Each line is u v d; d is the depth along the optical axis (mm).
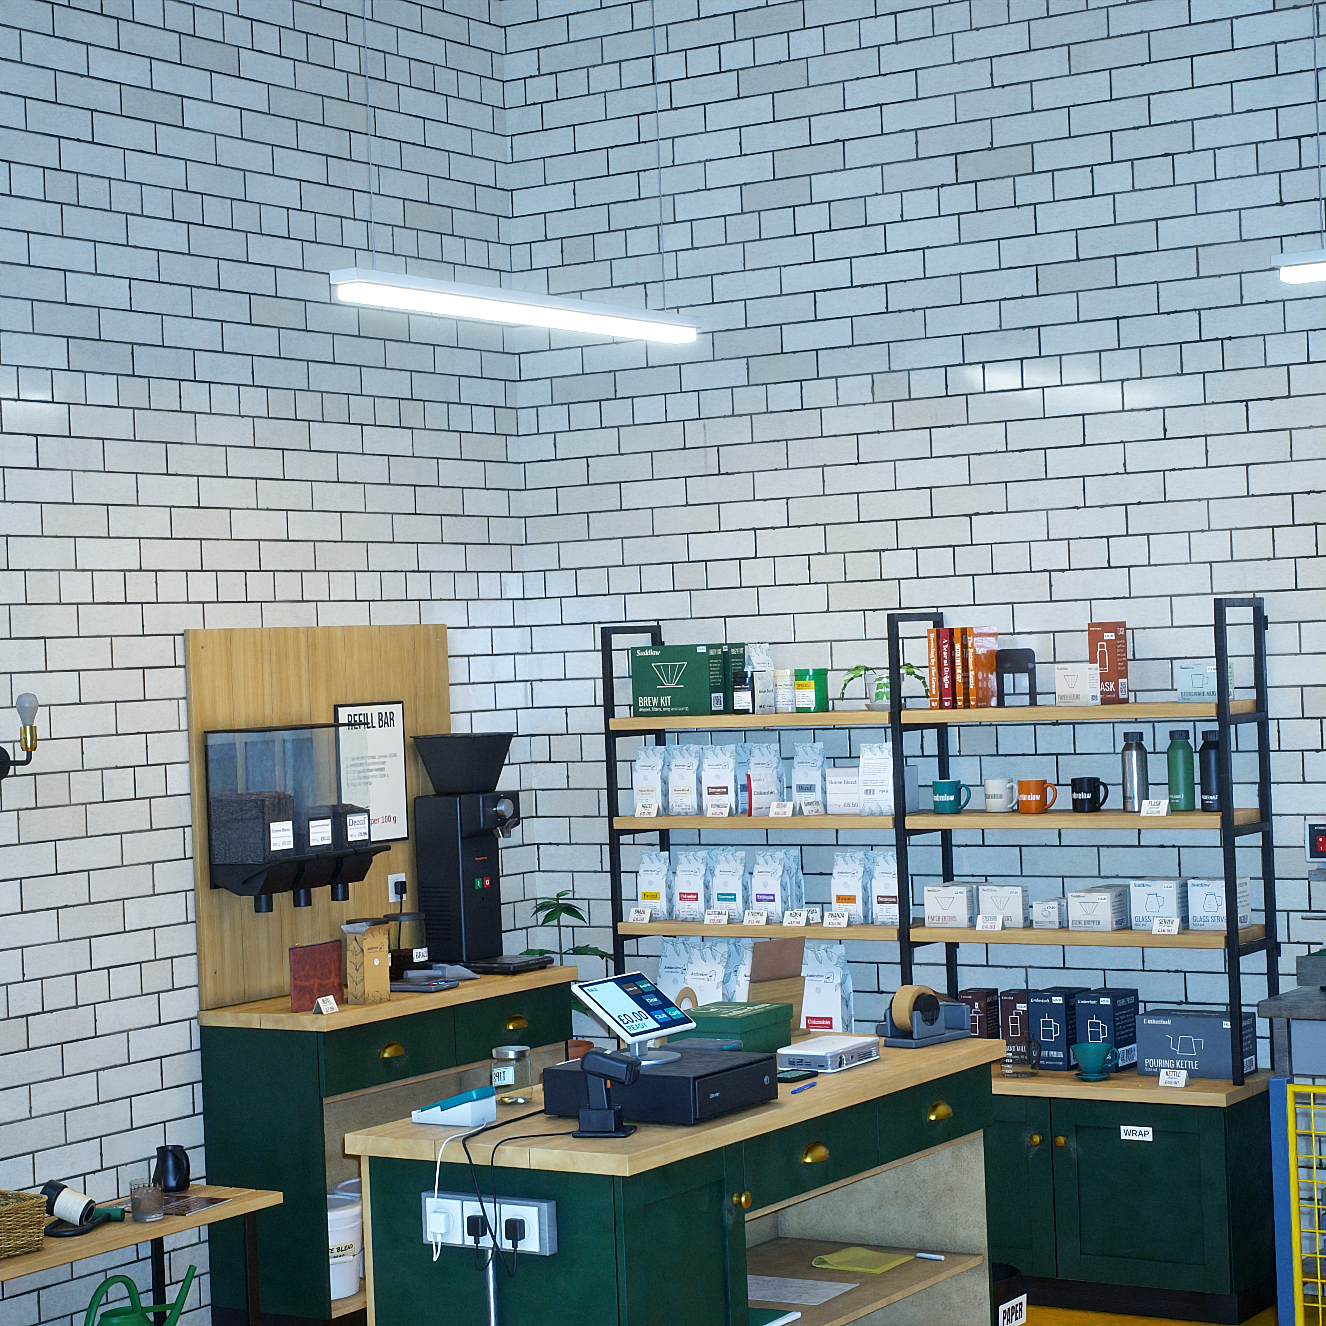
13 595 7348
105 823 7601
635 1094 5685
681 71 8865
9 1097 7279
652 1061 5797
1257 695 7856
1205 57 7930
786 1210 6963
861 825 8209
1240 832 7665
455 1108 5744
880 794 8224
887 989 8544
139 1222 7214
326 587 8400
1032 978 8283
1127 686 8008
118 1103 7607
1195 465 7974
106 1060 7575
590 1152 5379
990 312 8307
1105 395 8117
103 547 7628
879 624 8531
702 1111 5633
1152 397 8039
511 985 8327
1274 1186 4668
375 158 8661
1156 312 8027
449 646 8891
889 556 8507
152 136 7840
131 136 7770
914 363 8446
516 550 9206
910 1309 6783
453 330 8962
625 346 9002
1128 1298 7709
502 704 9115
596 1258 5399
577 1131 5559
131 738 7694
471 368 9035
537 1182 5470
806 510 8658
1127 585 8093
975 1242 6685
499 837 8550
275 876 7811
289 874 7860
